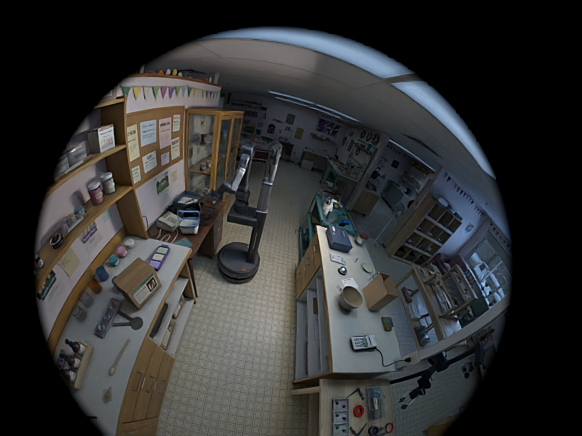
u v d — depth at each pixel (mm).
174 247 1225
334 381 1012
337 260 1562
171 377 1334
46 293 458
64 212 530
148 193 1329
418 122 958
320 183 5653
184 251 1225
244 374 1543
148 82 662
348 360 973
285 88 2159
